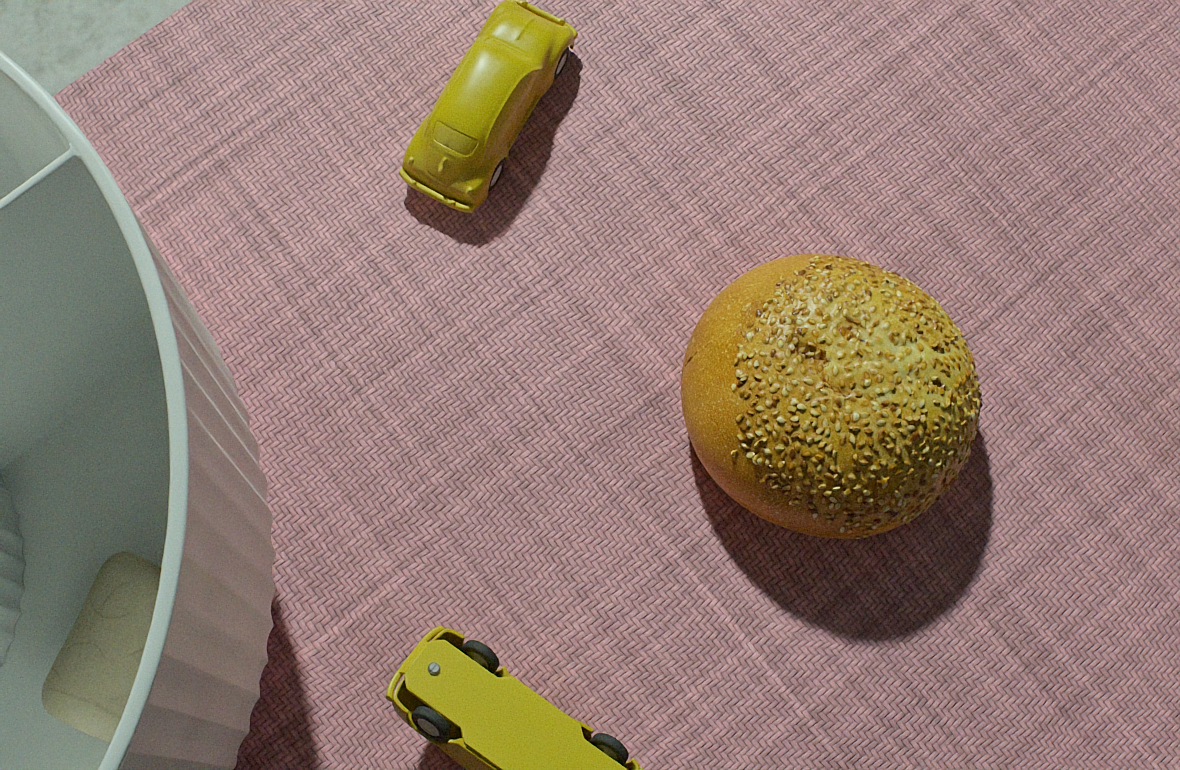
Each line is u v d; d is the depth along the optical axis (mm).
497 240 409
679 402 398
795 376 364
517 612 382
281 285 404
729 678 379
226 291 403
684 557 387
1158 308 410
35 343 311
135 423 348
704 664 380
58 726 329
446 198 404
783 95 424
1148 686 381
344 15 427
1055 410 401
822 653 381
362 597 382
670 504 391
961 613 385
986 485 394
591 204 413
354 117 418
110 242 299
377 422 394
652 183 415
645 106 421
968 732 376
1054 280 411
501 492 390
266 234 408
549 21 417
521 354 401
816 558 388
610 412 397
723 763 373
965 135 422
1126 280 412
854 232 413
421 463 392
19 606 335
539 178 415
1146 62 431
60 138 278
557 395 398
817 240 412
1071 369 404
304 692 375
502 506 389
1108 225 416
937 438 365
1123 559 390
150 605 316
